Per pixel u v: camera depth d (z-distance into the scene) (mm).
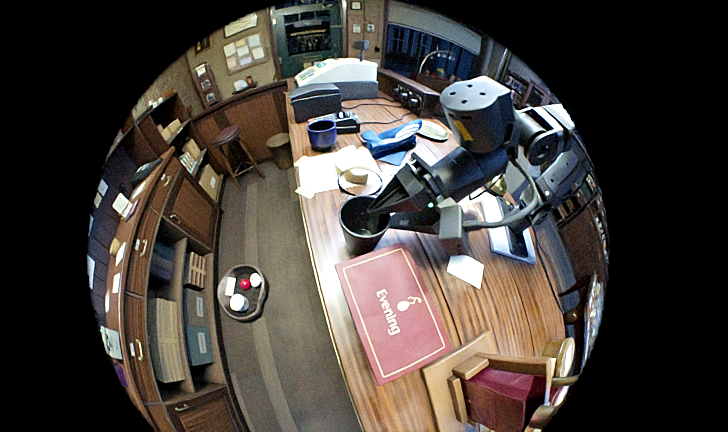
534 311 256
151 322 515
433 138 495
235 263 1282
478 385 152
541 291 274
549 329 230
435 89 1877
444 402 194
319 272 303
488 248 322
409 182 183
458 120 106
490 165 138
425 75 1681
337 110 521
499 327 253
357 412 219
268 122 1353
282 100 1186
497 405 107
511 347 232
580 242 972
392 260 245
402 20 799
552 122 56
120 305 261
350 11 633
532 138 93
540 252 319
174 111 664
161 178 628
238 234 1392
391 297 224
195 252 1104
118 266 316
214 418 526
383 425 197
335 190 379
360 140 470
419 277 235
